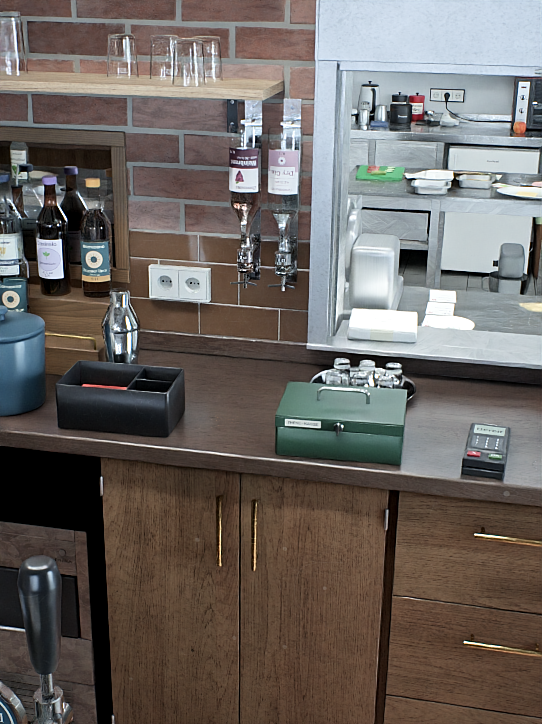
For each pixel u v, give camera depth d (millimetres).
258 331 2515
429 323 2647
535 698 2090
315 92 2224
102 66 2370
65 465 2587
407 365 2445
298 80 2285
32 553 2334
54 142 2444
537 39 2079
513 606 2027
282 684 2214
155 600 2209
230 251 2458
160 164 2425
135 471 2107
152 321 2567
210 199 2425
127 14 2317
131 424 2092
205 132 2375
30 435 2108
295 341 2503
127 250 2500
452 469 1975
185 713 2300
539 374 2383
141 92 2145
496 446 1981
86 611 2359
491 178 4770
